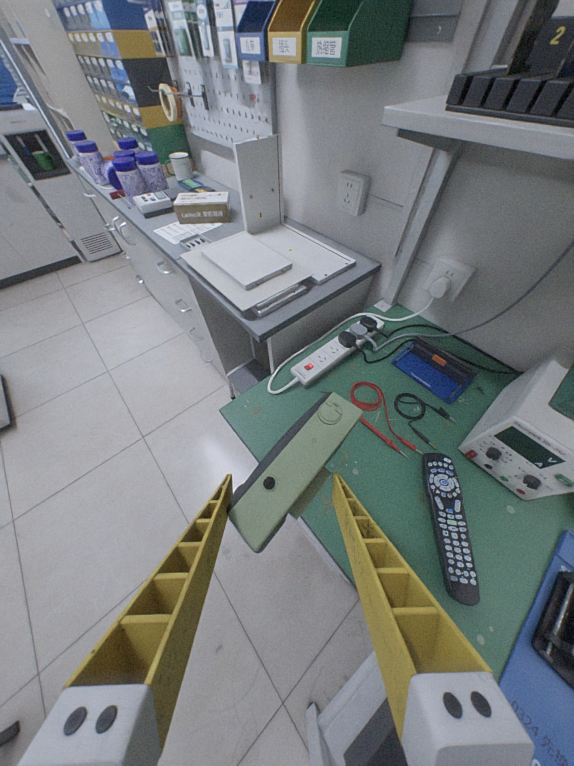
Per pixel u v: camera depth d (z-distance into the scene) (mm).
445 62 436
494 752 58
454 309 655
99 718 60
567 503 442
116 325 1820
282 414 549
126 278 2173
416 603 96
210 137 1003
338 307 756
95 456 1252
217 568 986
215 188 1119
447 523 404
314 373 578
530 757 59
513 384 528
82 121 1385
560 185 413
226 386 1497
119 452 1265
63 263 2251
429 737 60
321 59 434
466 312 636
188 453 1258
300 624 891
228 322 1091
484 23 384
